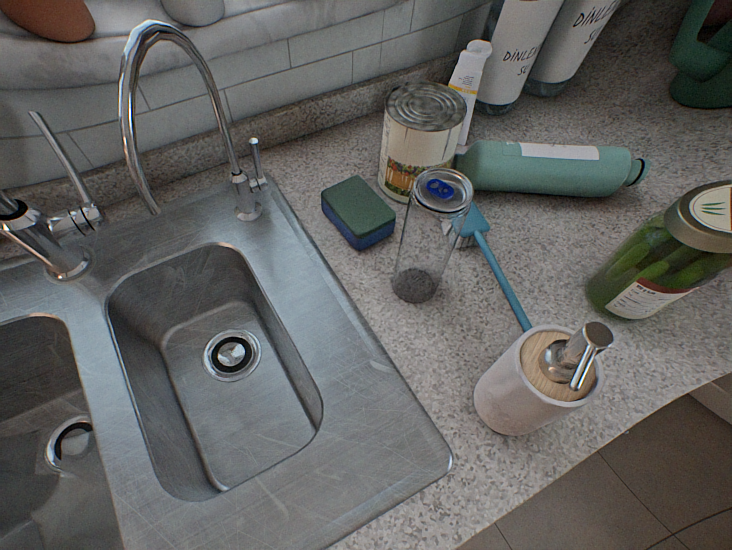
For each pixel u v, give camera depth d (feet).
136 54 0.901
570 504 3.920
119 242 1.671
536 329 1.070
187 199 1.780
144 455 1.270
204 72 1.170
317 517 1.192
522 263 1.646
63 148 1.414
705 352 1.464
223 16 1.478
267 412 1.779
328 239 1.697
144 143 1.674
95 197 1.714
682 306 1.556
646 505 3.931
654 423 4.308
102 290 1.560
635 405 1.367
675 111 2.080
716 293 1.583
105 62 1.377
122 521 1.180
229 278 1.885
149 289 1.713
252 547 1.153
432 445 1.291
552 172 1.662
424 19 1.853
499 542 3.763
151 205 1.061
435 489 1.238
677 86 2.106
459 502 1.221
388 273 1.618
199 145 1.763
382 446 1.290
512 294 1.488
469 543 3.760
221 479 1.647
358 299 1.559
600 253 1.677
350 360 1.429
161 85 1.528
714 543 3.837
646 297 1.339
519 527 3.824
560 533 3.799
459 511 1.209
